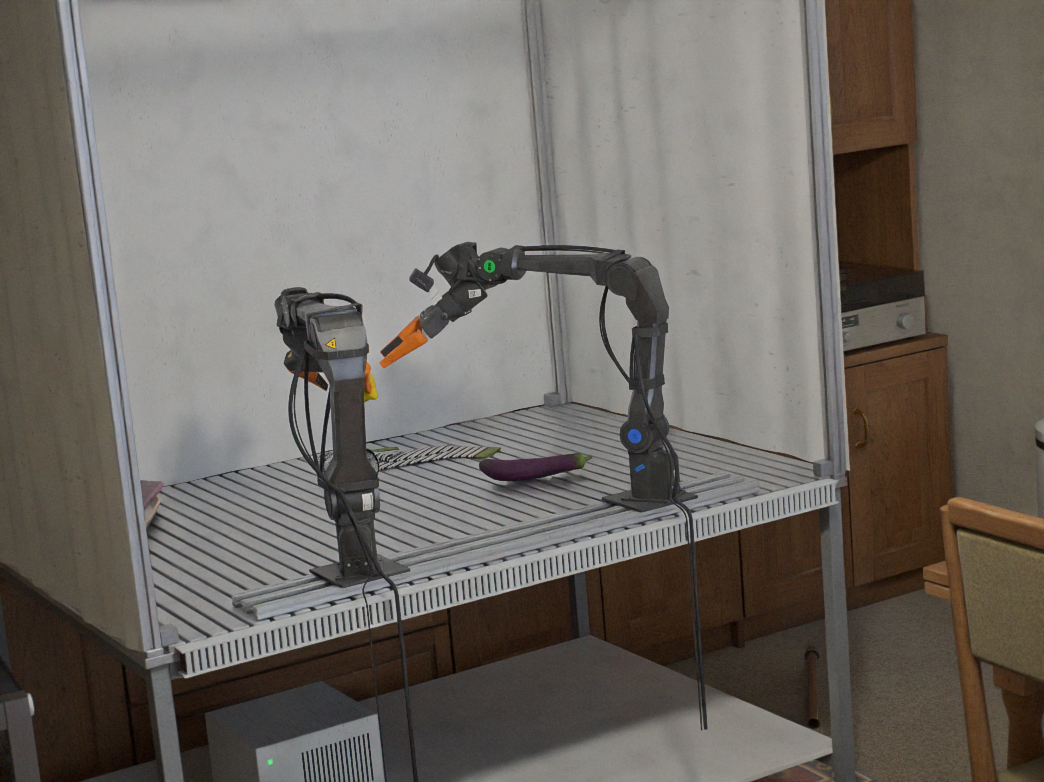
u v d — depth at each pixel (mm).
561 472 3871
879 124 5209
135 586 3002
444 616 4629
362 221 4243
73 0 2832
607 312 4353
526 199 4452
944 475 5390
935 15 5489
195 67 3999
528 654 4544
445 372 4403
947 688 4725
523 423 4371
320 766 3742
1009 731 3190
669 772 3805
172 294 4033
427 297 4348
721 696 4177
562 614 4802
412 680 4609
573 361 4521
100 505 3063
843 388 3700
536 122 4402
